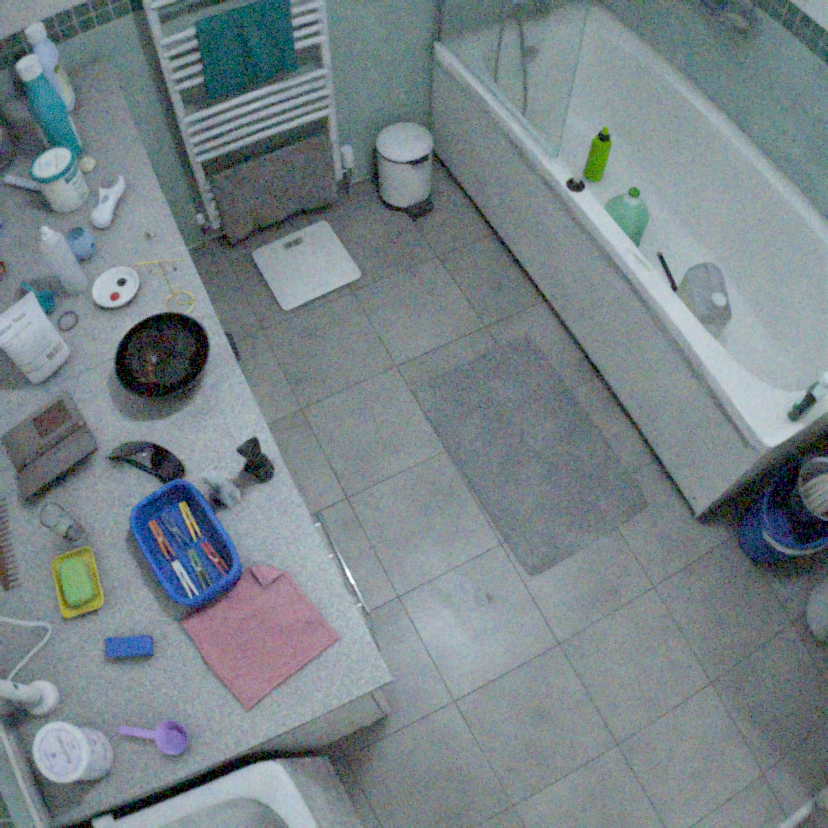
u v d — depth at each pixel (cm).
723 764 178.5
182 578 110.6
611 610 199.0
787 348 216.2
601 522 209.7
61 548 114.1
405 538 208.4
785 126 188.9
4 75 159.5
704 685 188.8
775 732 181.6
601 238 188.5
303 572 113.2
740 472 175.6
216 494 115.6
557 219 208.0
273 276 245.9
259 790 101.8
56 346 124.6
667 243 239.7
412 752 182.3
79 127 159.3
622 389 217.2
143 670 105.7
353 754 181.9
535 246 228.9
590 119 258.9
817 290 198.5
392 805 175.9
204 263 251.4
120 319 133.9
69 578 109.0
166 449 121.0
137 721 102.2
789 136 189.5
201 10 175.9
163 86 191.8
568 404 226.6
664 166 240.7
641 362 200.0
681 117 221.9
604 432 223.2
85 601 108.4
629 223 216.4
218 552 113.6
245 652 106.6
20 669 104.8
